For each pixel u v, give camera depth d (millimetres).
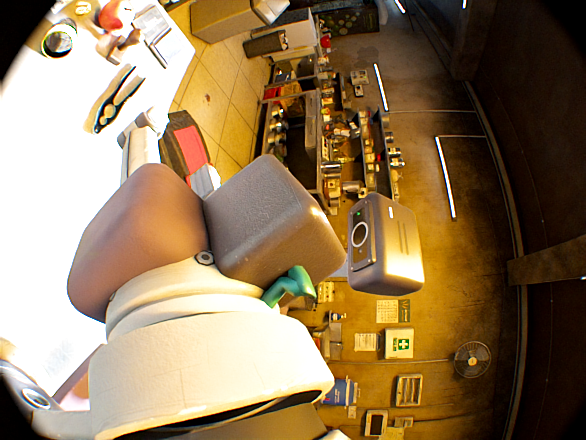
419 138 2857
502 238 2251
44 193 197
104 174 300
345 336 2498
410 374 2160
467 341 2095
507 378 1792
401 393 2135
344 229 2824
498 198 2370
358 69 3453
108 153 304
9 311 131
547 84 1258
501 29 1597
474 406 1827
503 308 2040
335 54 3700
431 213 2584
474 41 2110
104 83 269
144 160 61
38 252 187
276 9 1469
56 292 209
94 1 180
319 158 2369
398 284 188
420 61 3193
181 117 986
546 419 1088
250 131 2685
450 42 3120
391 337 2238
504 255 2198
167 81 420
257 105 2875
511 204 2280
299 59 3245
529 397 1529
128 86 321
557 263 1263
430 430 1896
